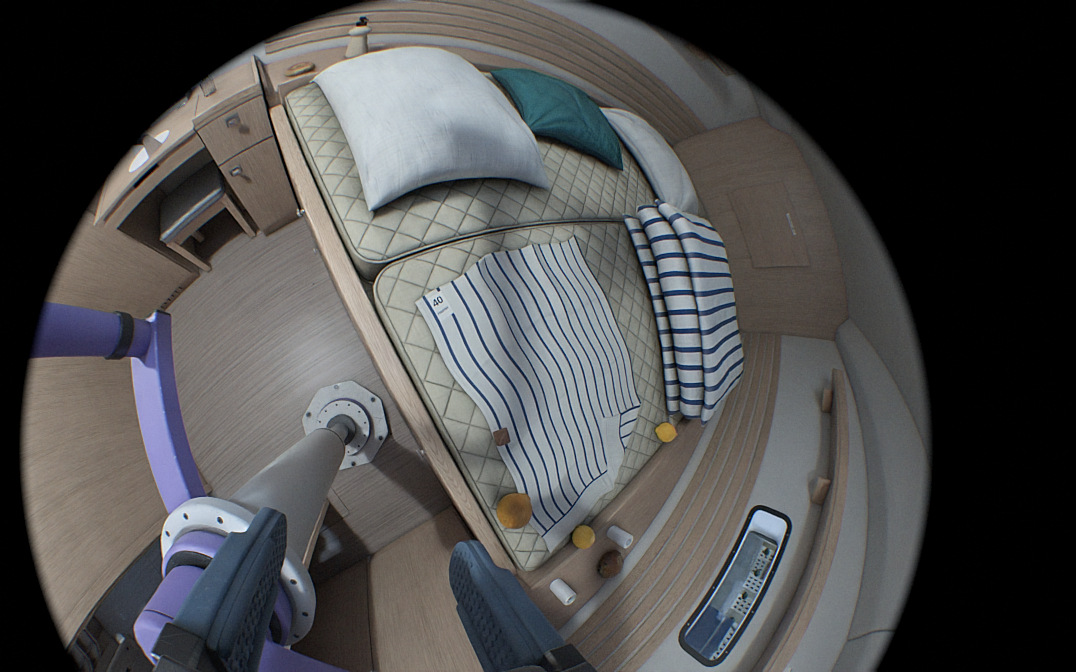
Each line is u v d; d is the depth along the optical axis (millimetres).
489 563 103
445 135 202
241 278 658
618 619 656
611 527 702
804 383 490
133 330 54
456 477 533
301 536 229
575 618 768
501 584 90
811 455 387
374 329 408
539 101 212
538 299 437
